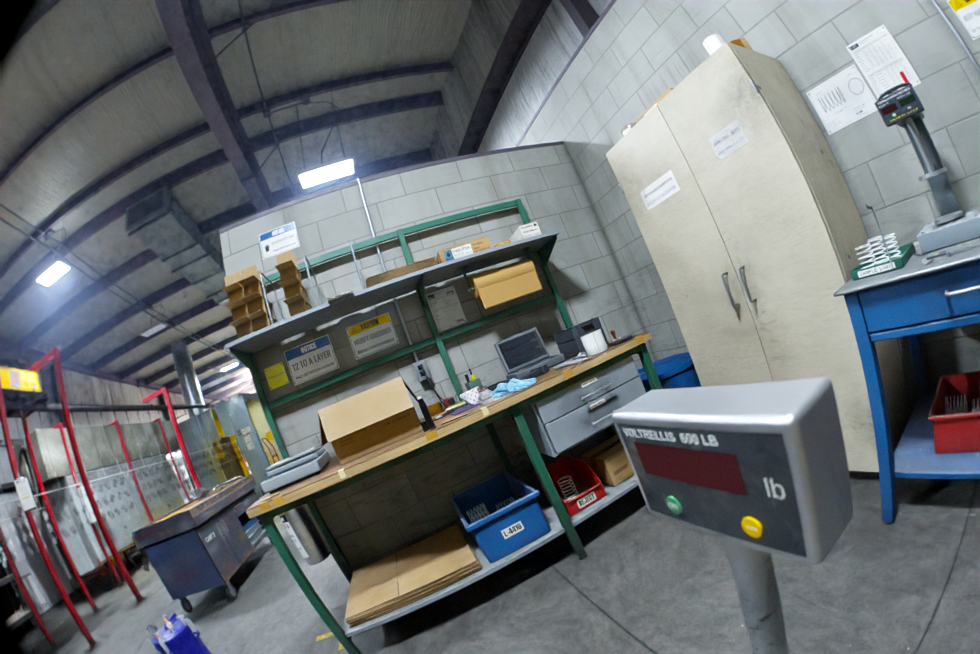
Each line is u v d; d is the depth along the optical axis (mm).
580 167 2800
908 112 690
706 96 1238
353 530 1842
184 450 4305
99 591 1681
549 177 2744
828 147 1255
